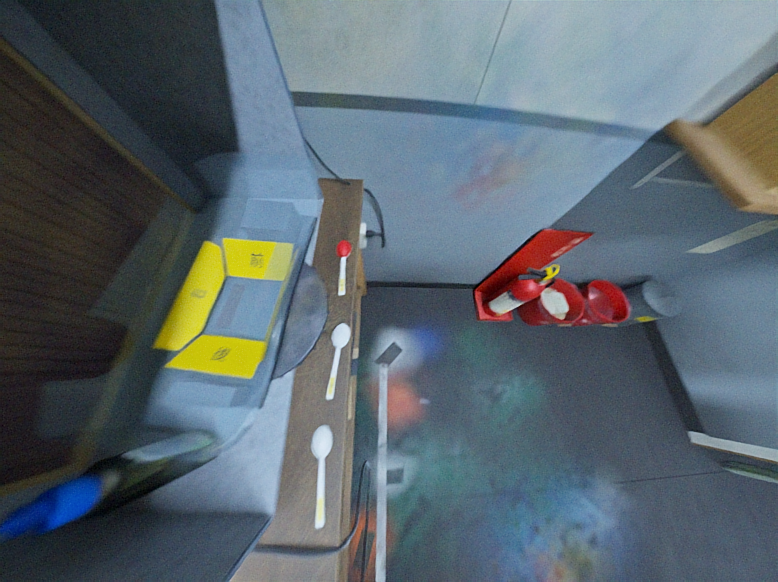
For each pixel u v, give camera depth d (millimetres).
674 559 814
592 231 721
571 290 1051
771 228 664
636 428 1012
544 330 1189
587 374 1106
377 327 1136
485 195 583
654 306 996
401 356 1085
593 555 810
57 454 245
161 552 201
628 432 1003
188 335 284
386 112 389
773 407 769
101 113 273
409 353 1094
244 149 365
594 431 997
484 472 909
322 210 484
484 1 258
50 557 187
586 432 993
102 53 238
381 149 460
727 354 898
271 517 265
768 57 287
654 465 951
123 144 302
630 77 324
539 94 354
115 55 240
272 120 322
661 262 920
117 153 301
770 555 831
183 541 217
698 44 281
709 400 948
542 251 817
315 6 263
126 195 315
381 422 963
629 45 289
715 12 252
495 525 836
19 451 215
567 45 293
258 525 247
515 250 852
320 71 329
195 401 244
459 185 553
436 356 1096
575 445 969
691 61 299
